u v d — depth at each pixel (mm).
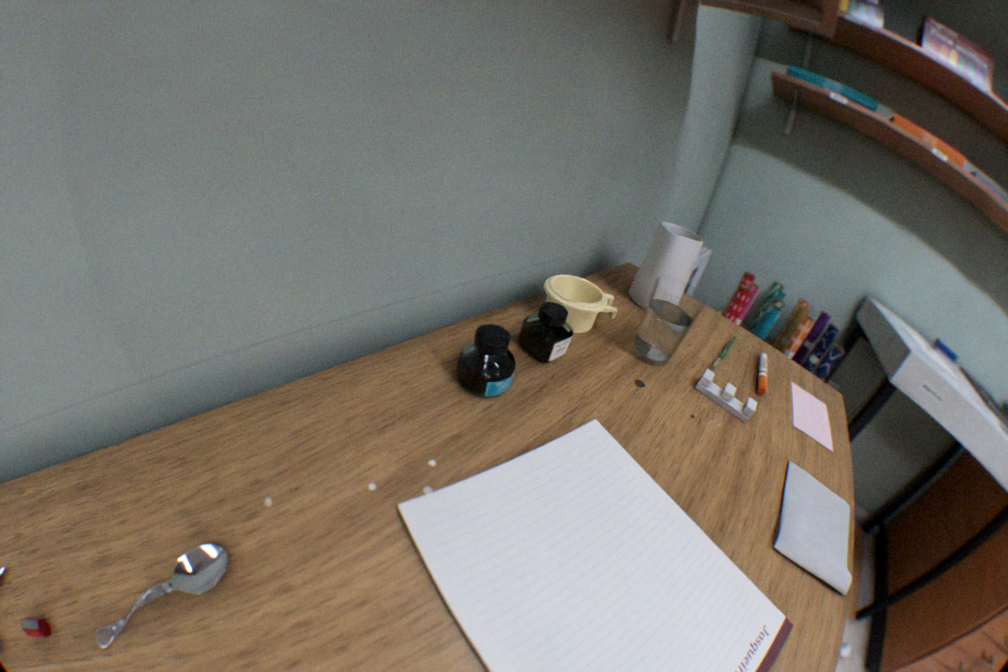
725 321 619
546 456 280
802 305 980
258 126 185
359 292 333
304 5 154
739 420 368
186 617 92
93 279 130
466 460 271
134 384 181
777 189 1028
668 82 543
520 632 150
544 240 524
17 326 76
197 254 195
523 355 409
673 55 506
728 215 1212
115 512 117
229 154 180
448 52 255
